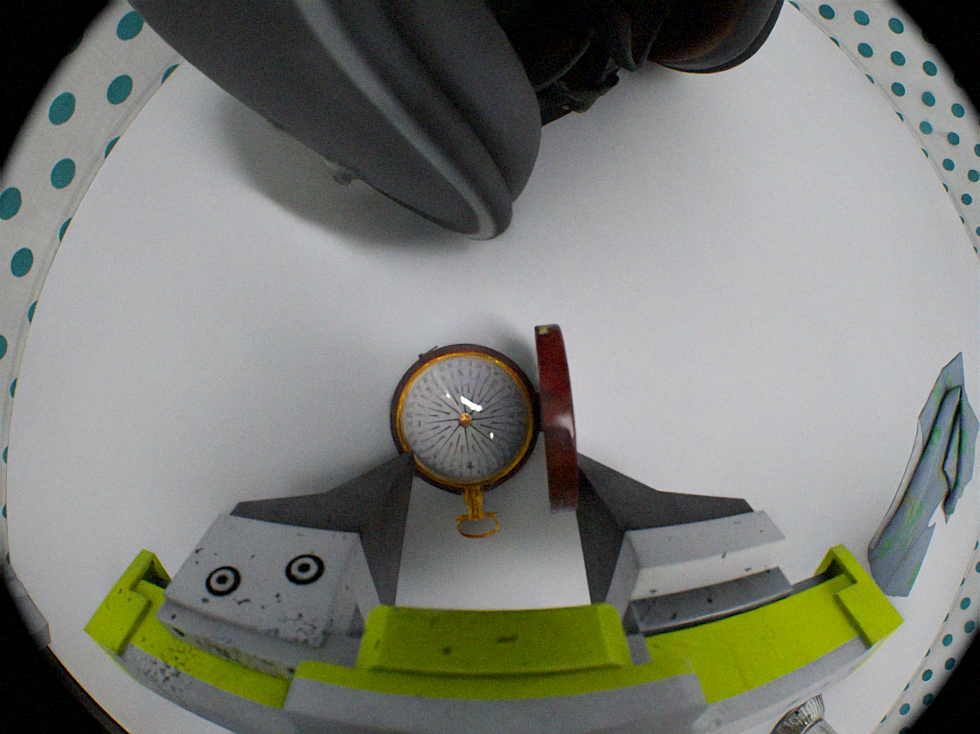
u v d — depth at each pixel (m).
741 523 0.072
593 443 0.156
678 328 0.163
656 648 0.056
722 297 0.166
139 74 0.113
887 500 0.180
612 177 0.162
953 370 0.200
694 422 0.162
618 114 0.165
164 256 0.138
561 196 0.159
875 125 0.203
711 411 0.163
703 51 0.121
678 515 0.080
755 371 0.167
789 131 0.181
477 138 0.065
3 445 0.105
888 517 0.179
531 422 0.142
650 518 0.080
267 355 0.144
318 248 0.148
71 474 0.124
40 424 0.120
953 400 0.180
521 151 0.075
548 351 0.096
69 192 0.114
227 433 0.140
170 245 0.139
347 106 0.052
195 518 0.136
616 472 0.111
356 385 0.147
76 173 0.112
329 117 0.058
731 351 0.165
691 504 0.084
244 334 0.143
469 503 0.140
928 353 0.194
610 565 0.081
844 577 0.059
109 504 0.128
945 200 0.224
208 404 0.140
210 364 0.140
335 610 0.055
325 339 0.147
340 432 0.146
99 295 0.131
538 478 0.154
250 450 0.141
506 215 0.089
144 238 0.136
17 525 0.106
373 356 0.149
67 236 0.127
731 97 0.176
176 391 0.138
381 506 0.090
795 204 0.176
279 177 0.146
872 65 0.193
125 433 0.132
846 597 0.052
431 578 0.147
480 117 0.060
